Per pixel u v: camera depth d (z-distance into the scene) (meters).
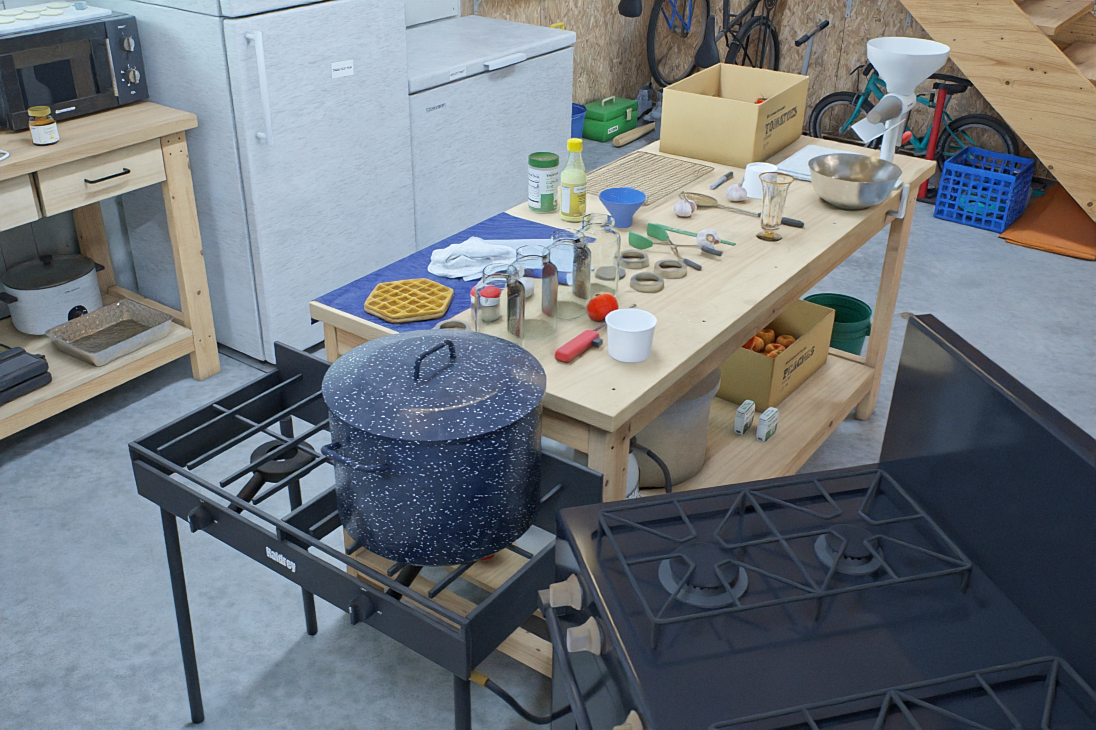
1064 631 1.278
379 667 2.494
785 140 3.218
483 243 2.468
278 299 3.593
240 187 3.400
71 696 2.400
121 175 3.122
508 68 4.364
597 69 6.237
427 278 2.350
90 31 3.145
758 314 2.295
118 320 3.591
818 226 2.667
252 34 3.150
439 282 2.333
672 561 1.403
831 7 5.932
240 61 3.175
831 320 3.330
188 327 3.558
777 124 3.117
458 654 1.624
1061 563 1.270
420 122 4.018
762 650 1.285
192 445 2.113
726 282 2.360
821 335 3.298
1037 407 1.299
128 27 3.241
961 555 1.390
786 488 1.581
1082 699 1.225
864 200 2.707
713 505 1.541
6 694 2.402
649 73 6.747
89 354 3.280
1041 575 1.307
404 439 1.542
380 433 1.553
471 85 4.201
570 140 2.592
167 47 3.335
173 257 3.779
